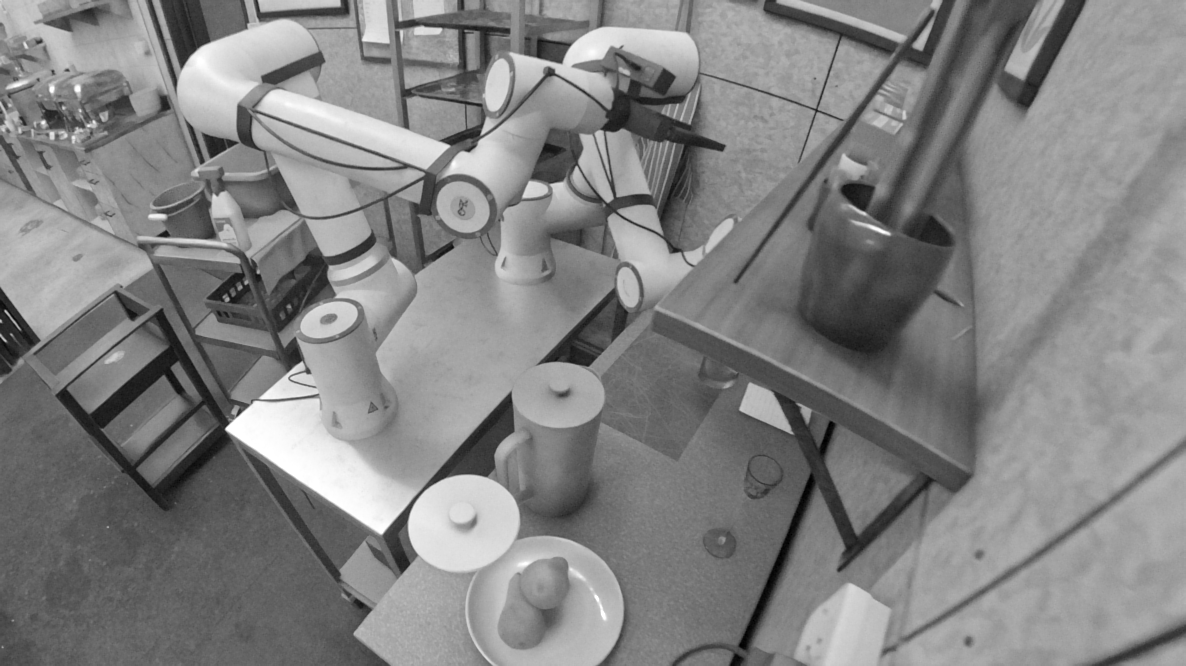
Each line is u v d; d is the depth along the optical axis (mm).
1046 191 329
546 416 663
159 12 1695
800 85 1048
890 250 278
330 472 827
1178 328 140
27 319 2313
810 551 715
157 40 1862
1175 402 134
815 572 625
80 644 1378
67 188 2607
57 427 1867
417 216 1578
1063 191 293
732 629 774
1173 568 114
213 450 1874
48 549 1542
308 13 1440
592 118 528
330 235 699
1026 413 261
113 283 2516
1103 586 146
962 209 616
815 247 326
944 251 271
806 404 347
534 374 703
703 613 785
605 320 2040
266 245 1288
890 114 581
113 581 1521
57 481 1711
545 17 1145
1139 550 133
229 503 1751
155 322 1378
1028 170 390
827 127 1096
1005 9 159
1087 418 194
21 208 3312
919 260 276
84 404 1263
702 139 605
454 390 948
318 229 690
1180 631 87
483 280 1150
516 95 463
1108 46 251
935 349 377
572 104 500
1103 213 223
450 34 1342
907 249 273
